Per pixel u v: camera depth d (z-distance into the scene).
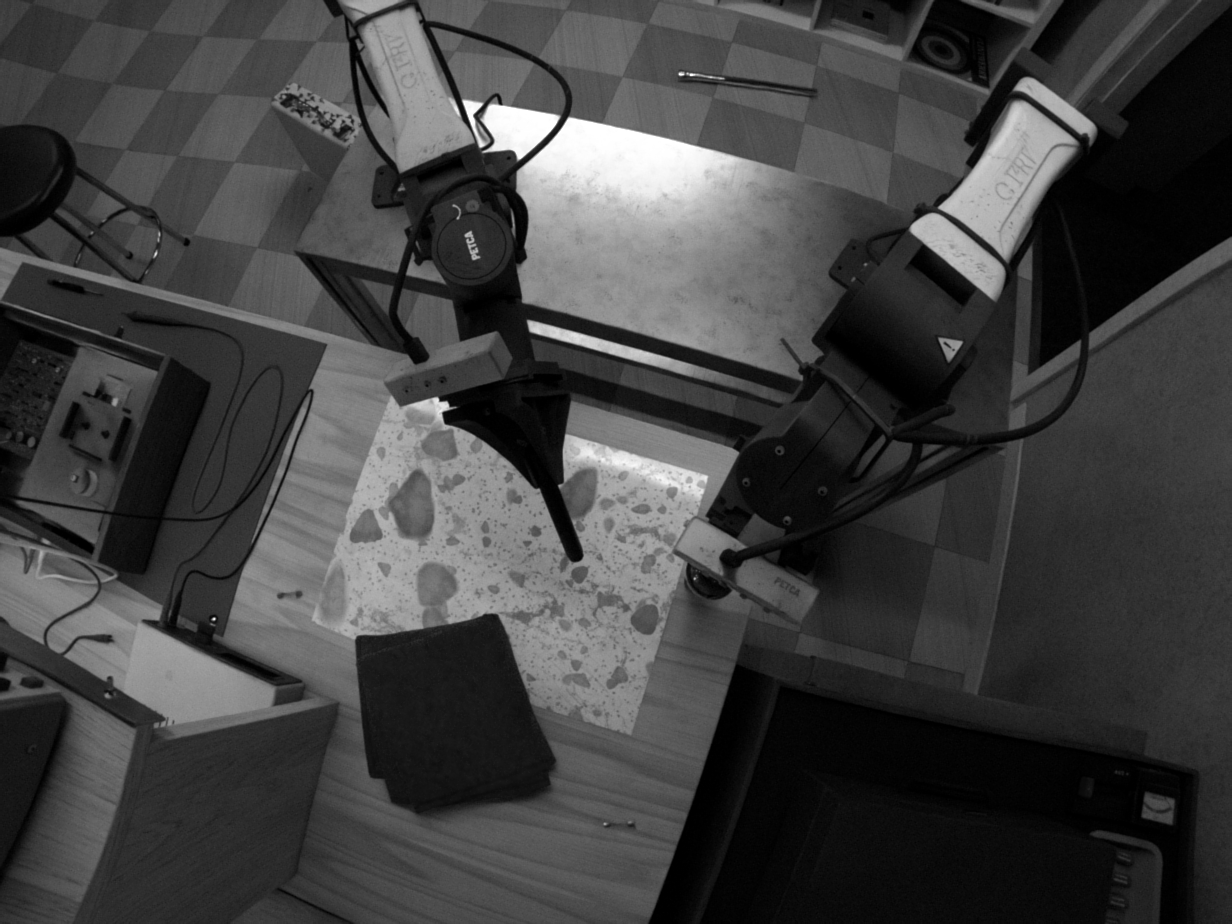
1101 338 1.283
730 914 0.626
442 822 0.670
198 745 0.421
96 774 0.336
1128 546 1.050
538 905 0.647
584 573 0.735
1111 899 0.597
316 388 0.787
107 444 0.689
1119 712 0.928
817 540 1.643
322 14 2.114
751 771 0.657
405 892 0.648
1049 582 1.309
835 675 0.719
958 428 0.771
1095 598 1.114
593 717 0.698
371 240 0.833
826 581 1.619
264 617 0.722
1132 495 1.077
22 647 0.363
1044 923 0.486
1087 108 0.347
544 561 0.738
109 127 2.015
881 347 0.348
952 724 0.663
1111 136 0.340
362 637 0.707
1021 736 0.656
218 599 0.724
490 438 0.542
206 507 0.750
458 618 0.723
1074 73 1.590
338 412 0.780
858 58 2.030
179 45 2.110
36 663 0.350
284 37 2.090
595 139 0.868
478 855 0.661
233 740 0.474
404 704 0.671
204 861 0.444
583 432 0.773
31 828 0.327
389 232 0.835
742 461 0.357
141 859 0.362
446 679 0.677
